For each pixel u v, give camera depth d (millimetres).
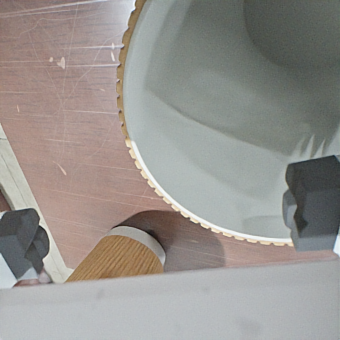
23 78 258
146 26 94
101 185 313
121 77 106
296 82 167
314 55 163
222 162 148
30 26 222
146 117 124
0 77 268
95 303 53
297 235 81
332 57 160
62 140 291
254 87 165
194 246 320
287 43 164
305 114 154
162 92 128
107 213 342
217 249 308
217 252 311
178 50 126
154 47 109
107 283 56
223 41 154
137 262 313
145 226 330
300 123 153
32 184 363
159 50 114
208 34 142
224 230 137
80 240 409
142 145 126
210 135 150
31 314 55
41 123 286
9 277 106
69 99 254
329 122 144
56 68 238
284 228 128
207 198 141
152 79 119
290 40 163
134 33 94
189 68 138
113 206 329
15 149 330
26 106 279
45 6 207
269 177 143
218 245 303
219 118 154
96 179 310
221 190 143
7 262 104
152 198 295
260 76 169
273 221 132
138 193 298
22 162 341
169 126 136
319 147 140
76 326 50
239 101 160
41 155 319
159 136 133
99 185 314
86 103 249
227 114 156
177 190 138
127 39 96
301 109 157
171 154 138
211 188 143
